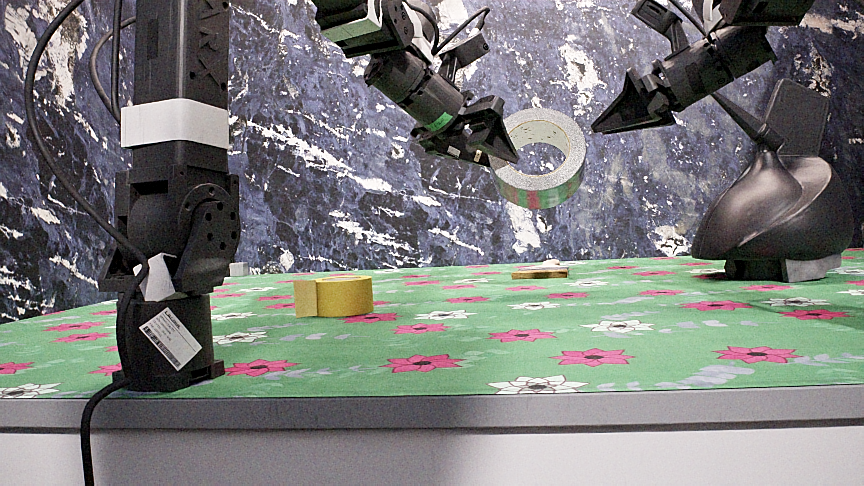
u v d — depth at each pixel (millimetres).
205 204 462
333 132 1389
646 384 395
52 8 937
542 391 394
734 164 1284
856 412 367
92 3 1029
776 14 659
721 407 377
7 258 837
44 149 422
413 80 757
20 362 564
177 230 445
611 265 1189
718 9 697
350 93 1380
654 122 797
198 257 448
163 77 464
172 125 458
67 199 957
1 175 833
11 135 852
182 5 462
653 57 1295
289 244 1413
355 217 1391
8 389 464
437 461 412
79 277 975
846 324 534
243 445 429
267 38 1398
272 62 1399
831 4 1245
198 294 447
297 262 1413
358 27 689
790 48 1259
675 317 618
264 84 1404
